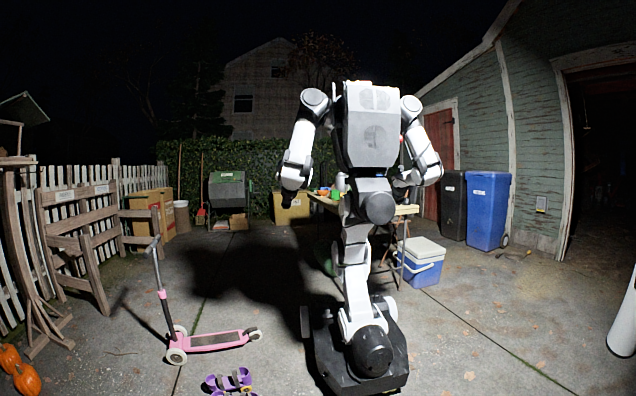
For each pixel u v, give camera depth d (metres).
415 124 0.892
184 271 1.877
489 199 2.092
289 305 1.505
